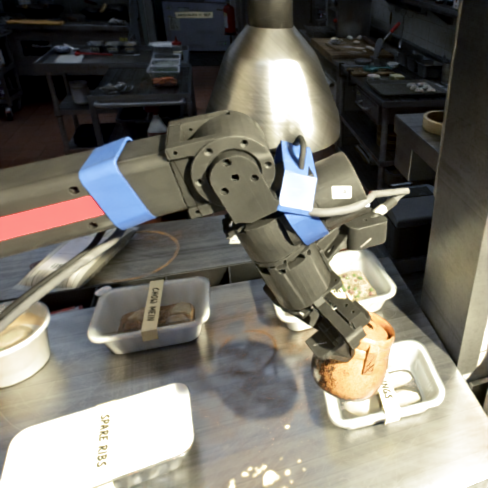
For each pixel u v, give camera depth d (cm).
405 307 88.2
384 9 450.7
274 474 58.3
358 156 361.4
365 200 39.1
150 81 276.2
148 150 32.9
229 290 88.6
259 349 76.3
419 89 284.9
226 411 65.7
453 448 63.4
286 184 36.0
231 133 33.0
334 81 371.8
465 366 77.8
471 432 65.8
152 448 54.8
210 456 59.8
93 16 462.9
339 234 45.1
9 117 416.8
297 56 48.0
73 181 30.4
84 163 31.8
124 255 119.2
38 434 55.2
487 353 78.9
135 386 68.2
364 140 313.1
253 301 86.4
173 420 58.2
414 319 85.5
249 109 46.8
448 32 337.2
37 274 102.4
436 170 78.4
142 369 71.0
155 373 70.5
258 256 38.7
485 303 72.3
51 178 30.3
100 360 71.8
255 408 66.5
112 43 343.6
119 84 250.4
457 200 71.4
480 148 63.8
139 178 31.8
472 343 75.7
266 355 75.3
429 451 62.8
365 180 324.1
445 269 77.6
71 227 31.5
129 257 118.6
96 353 73.0
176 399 60.8
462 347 75.1
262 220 37.4
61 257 108.0
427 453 62.5
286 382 70.9
